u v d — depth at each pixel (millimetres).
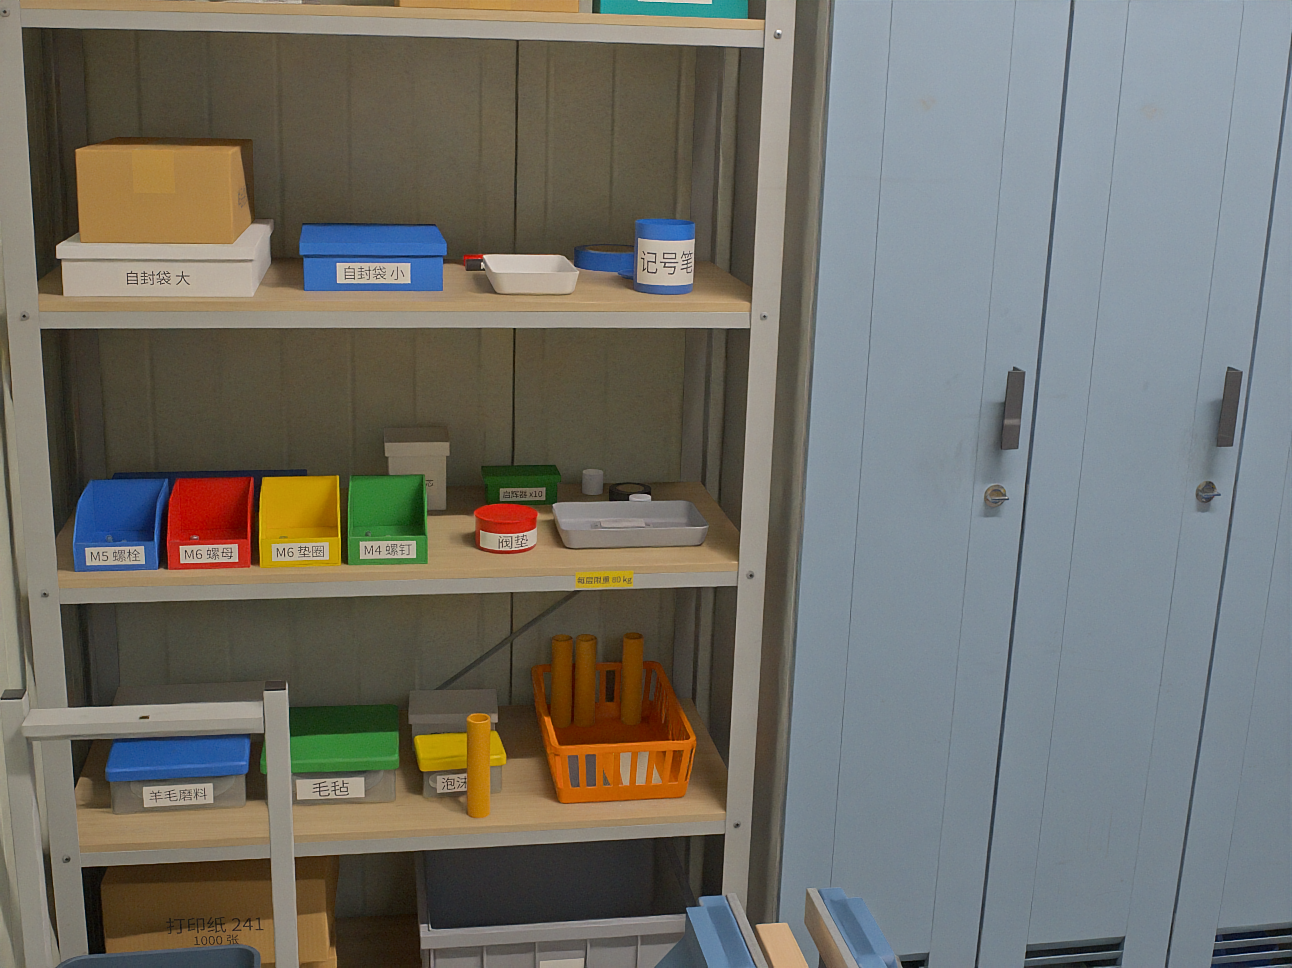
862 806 2106
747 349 2244
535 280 1934
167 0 1889
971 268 1928
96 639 2314
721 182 2319
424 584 1970
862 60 1835
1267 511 2095
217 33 2139
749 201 2217
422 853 2378
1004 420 1954
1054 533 2047
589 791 2137
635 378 2376
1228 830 2225
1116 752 2155
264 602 2368
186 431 2278
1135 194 1940
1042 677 2102
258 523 2132
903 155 1874
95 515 2055
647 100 2267
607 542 2067
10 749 1652
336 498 2108
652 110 2272
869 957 943
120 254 1828
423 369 2316
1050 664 2099
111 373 2237
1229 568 2108
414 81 2203
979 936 2207
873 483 1982
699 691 2536
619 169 2287
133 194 1836
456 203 2259
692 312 1936
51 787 1951
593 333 2346
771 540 2128
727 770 2260
